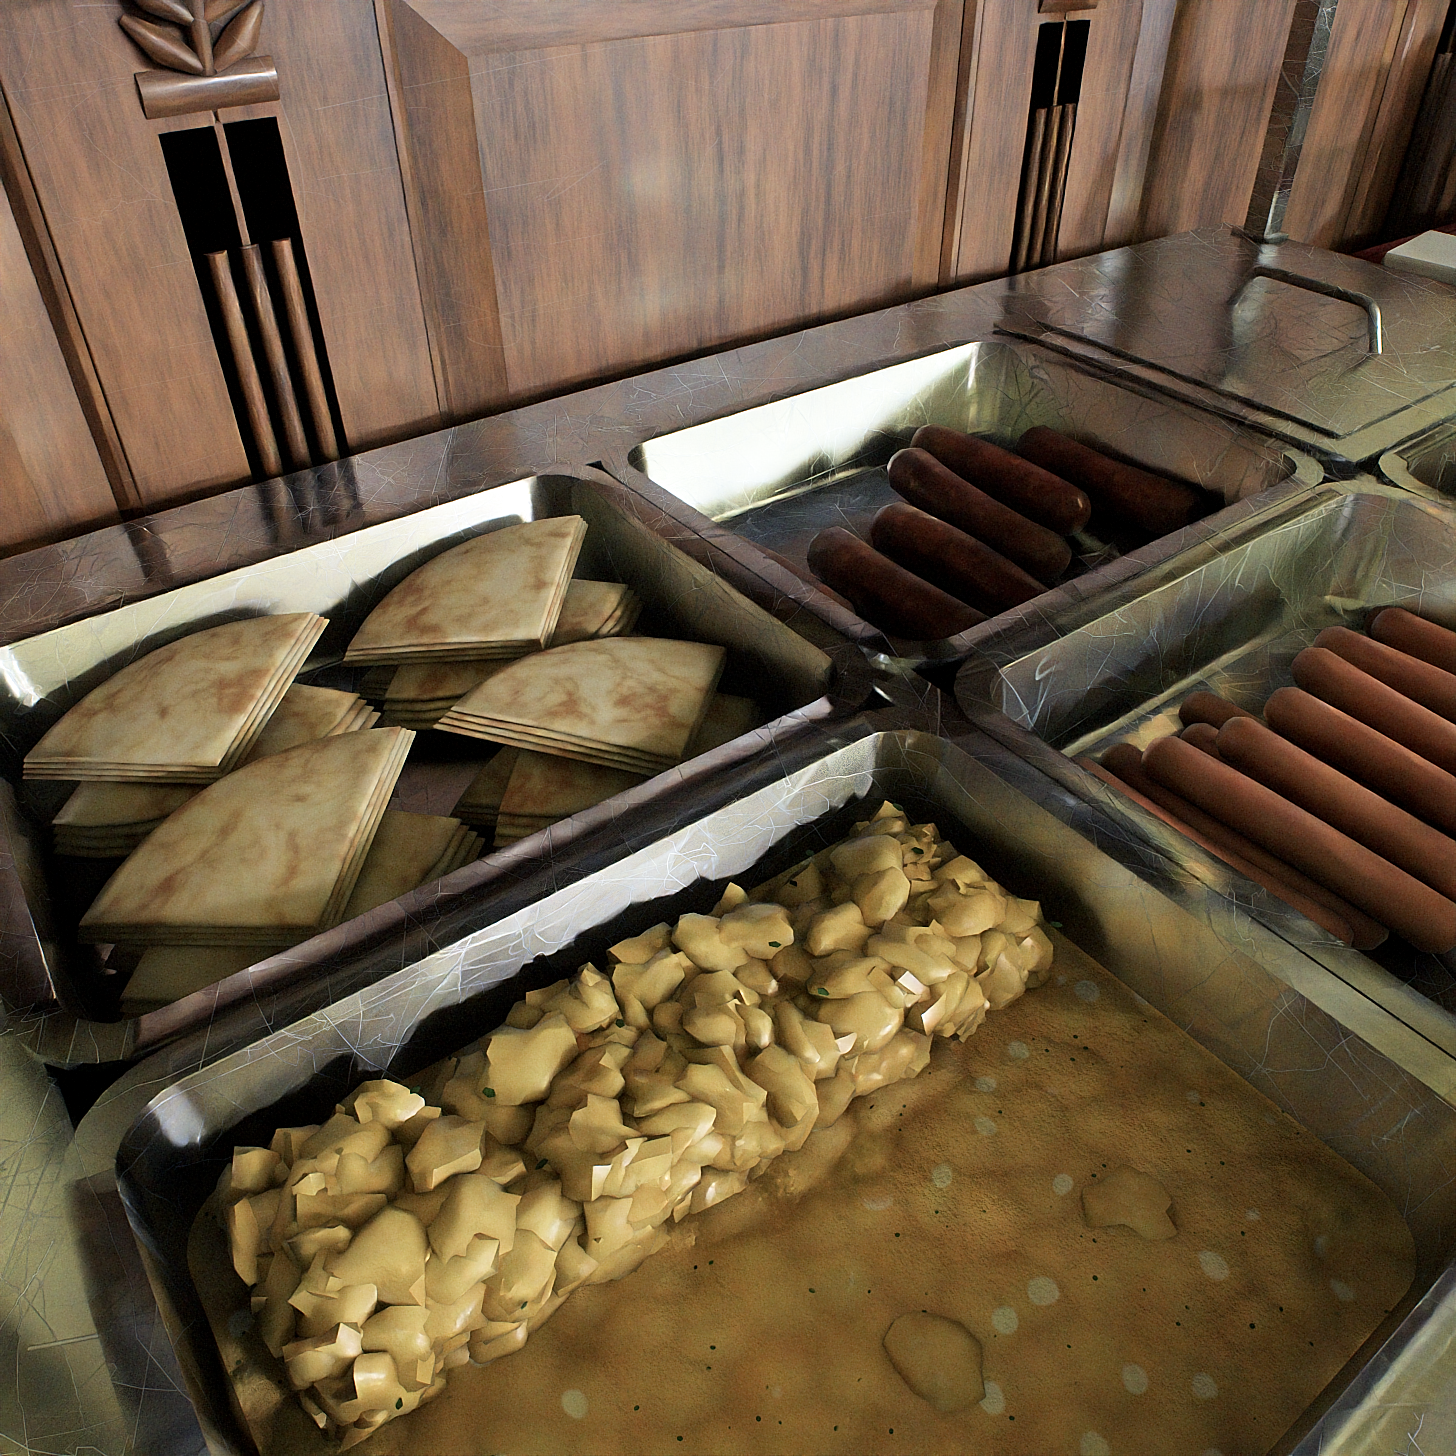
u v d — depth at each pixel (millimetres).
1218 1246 311
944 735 420
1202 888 358
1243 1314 296
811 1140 339
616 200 682
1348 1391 239
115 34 490
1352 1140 325
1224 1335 292
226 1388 275
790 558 645
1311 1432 233
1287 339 726
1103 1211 316
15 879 364
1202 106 959
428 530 566
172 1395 241
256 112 541
